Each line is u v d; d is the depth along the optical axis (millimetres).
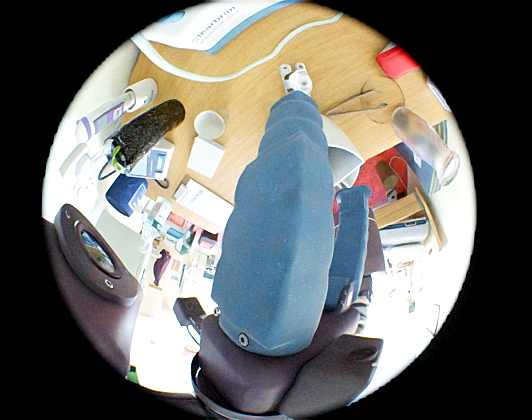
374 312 3493
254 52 92
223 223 485
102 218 271
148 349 585
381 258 400
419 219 631
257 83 136
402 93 63
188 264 4271
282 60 100
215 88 144
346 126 165
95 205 218
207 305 4040
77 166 72
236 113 181
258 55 96
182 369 535
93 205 205
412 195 717
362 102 120
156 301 1959
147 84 99
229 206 392
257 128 202
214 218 465
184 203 413
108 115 66
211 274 4610
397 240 781
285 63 104
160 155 219
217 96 156
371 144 173
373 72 66
